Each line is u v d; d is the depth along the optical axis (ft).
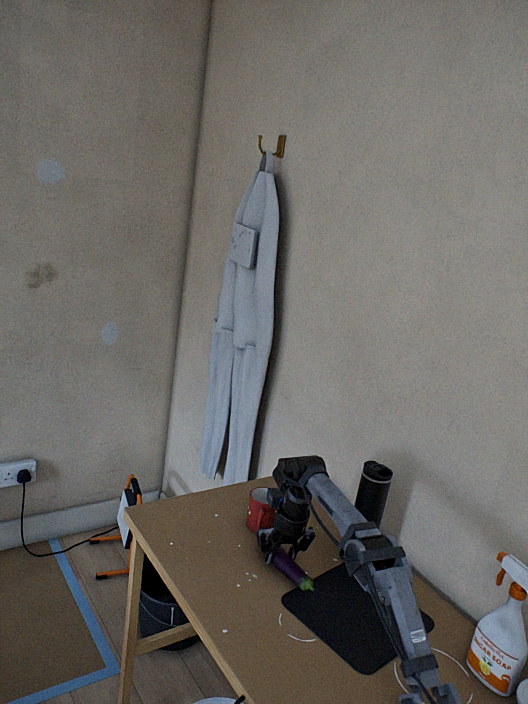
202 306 7.990
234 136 7.083
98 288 7.777
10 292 7.216
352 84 5.432
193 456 8.492
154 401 8.822
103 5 6.680
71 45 6.650
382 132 5.174
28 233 7.093
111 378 8.323
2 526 8.160
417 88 4.835
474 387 4.579
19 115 6.618
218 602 4.469
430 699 3.149
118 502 9.032
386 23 5.057
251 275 6.550
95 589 7.859
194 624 4.350
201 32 7.345
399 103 4.998
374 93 5.220
